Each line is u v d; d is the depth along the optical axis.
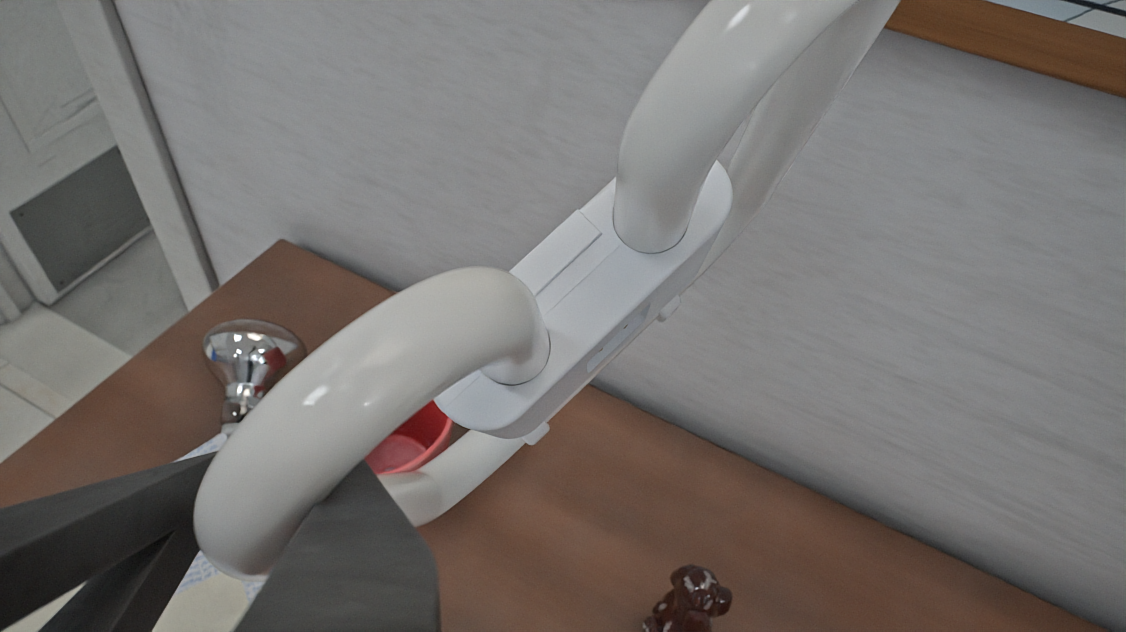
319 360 0.107
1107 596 0.544
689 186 0.137
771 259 0.496
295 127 0.652
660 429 0.632
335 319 0.687
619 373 0.653
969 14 0.332
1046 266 0.410
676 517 0.579
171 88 0.705
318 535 0.096
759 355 0.558
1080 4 0.310
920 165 0.408
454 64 0.521
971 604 0.550
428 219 0.645
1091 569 0.535
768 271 0.504
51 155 1.678
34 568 0.095
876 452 0.563
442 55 0.521
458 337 0.113
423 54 0.529
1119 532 0.502
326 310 0.694
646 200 0.142
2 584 0.090
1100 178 0.369
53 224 1.744
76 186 1.762
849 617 0.536
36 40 1.555
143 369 0.635
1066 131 0.363
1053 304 0.422
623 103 0.475
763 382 0.574
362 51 0.555
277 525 0.109
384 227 0.683
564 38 0.465
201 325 0.671
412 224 0.660
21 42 1.529
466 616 0.517
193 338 0.661
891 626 0.534
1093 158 0.365
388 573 0.084
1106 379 0.436
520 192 0.570
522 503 0.577
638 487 0.594
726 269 0.520
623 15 0.436
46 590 0.097
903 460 0.555
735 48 0.116
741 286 0.524
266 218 0.772
